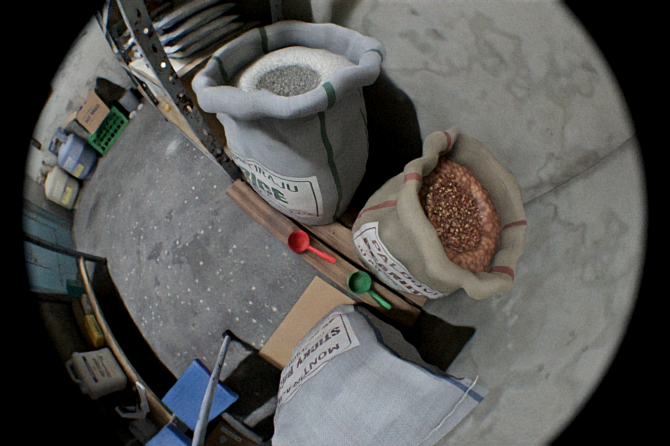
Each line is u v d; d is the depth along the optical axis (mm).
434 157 271
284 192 401
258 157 340
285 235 622
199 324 567
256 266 660
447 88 318
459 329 369
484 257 293
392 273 423
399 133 531
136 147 786
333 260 592
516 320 224
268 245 686
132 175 726
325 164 349
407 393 165
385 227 357
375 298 547
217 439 296
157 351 483
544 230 261
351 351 270
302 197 402
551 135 198
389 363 212
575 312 99
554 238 221
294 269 668
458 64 253
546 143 220
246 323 594
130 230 636
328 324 466
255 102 184
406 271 368
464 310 402
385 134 571
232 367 529
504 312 269
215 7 214
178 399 264
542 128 208
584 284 104
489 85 242
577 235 156
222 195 729
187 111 341
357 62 297
